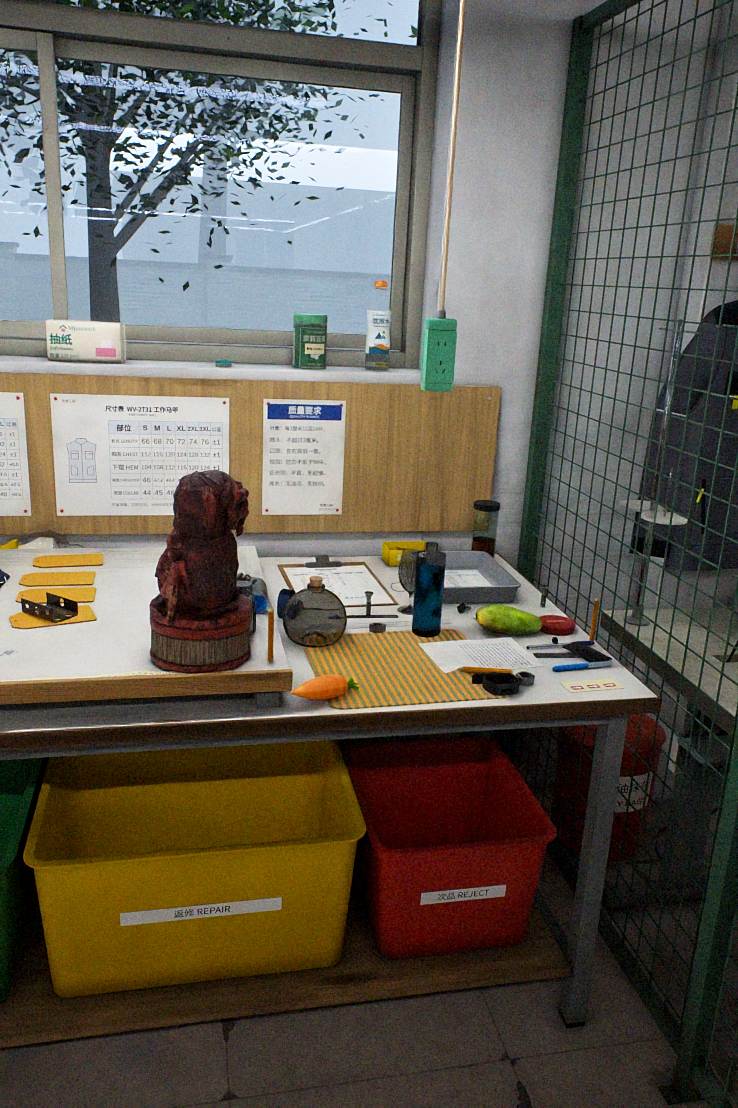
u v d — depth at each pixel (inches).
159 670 59.92
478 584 86.49
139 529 89.33
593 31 83.40
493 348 91.97
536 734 107.18
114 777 78.58
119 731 56.65
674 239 92.55
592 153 88.22
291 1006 68.10
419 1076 69.22
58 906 64.13
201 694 58.27
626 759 92.11
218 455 88.73
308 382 88.50
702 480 91.12
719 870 62.93
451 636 73.63
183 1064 69.21
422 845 86.86
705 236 89.47
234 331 93.55
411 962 72.49
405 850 68.49
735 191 87.52
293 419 89.22
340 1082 68.35
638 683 66.91
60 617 67.50
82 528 88.13
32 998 67.14
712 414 88.95
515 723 64.64
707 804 87.32
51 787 72.00
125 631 66.04
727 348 86.98
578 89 84.64
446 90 85.67
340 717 59.65
